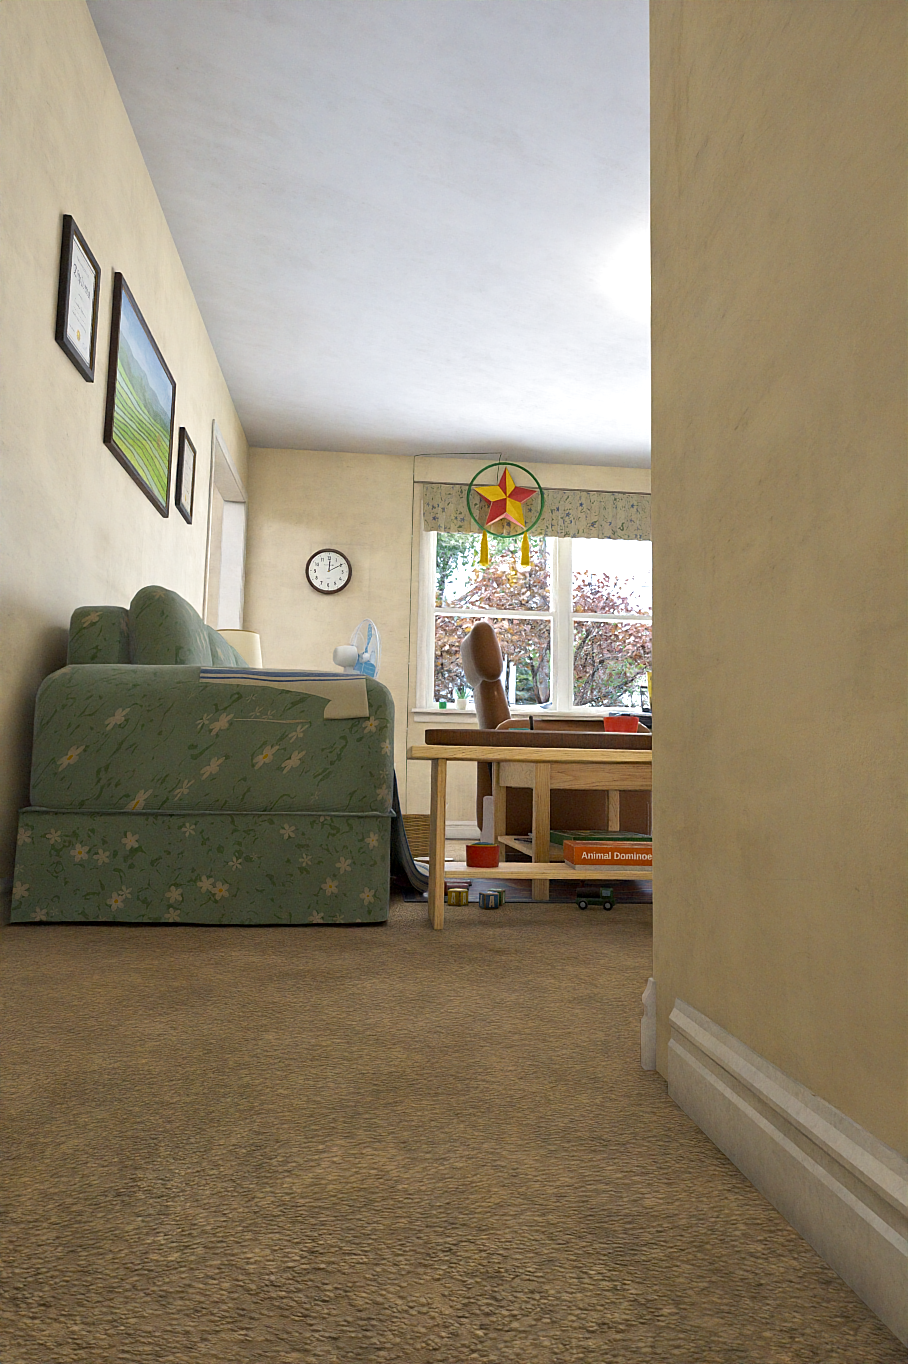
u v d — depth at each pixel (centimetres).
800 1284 63.7
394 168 313.9
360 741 218.9
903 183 63.5
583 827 383.5
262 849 212.8
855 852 67.2
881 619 64.6
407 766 569.3
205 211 339.8
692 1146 87.8
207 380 436.3
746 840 86.7
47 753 211.8
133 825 210.7
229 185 324.6
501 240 354.4
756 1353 55.9
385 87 277.3
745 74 92.6
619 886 307.1
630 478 604.9
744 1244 69.2
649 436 550.6
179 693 215.6
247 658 416.1
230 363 464.1
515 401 503.7
